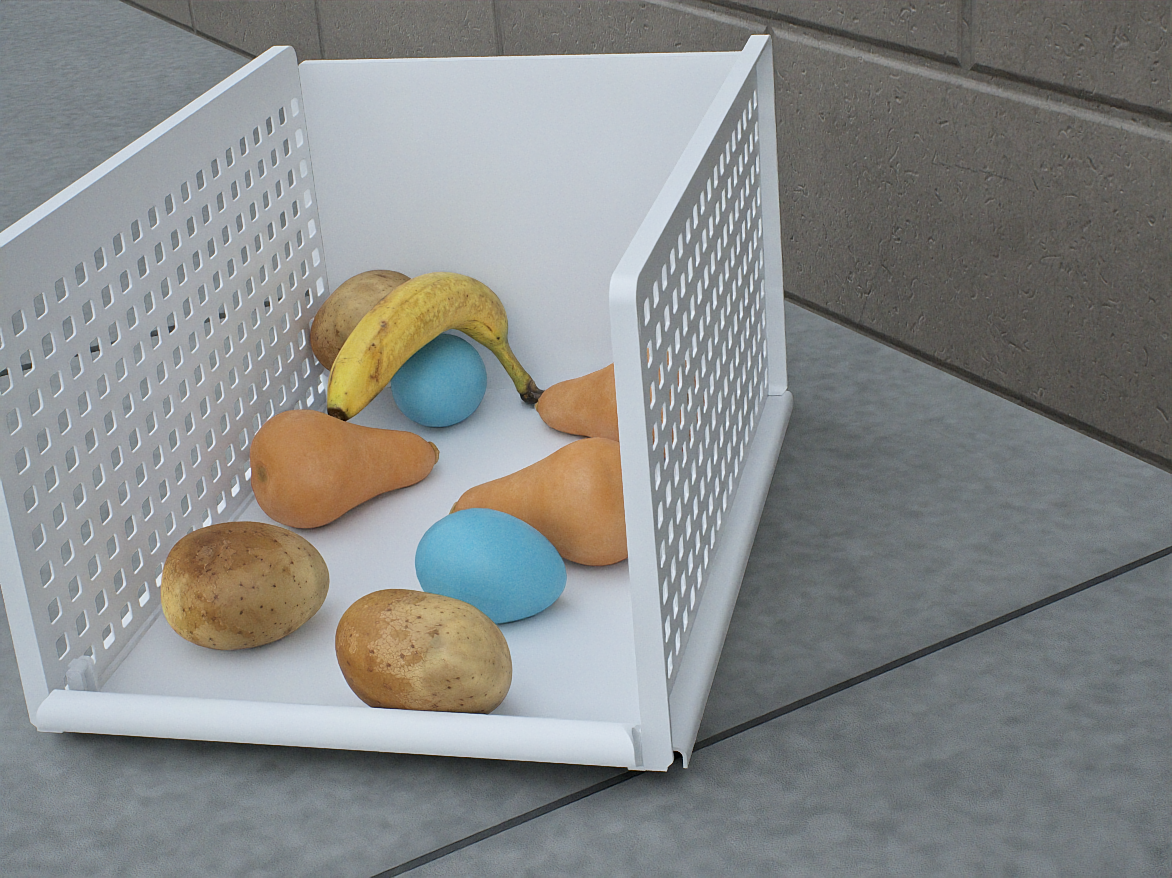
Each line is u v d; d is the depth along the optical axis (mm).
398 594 898
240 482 1141
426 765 900
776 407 1213
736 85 1033
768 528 1090
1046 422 1189
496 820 857
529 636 985
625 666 952
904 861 809
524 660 964
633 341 780
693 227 951
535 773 888
